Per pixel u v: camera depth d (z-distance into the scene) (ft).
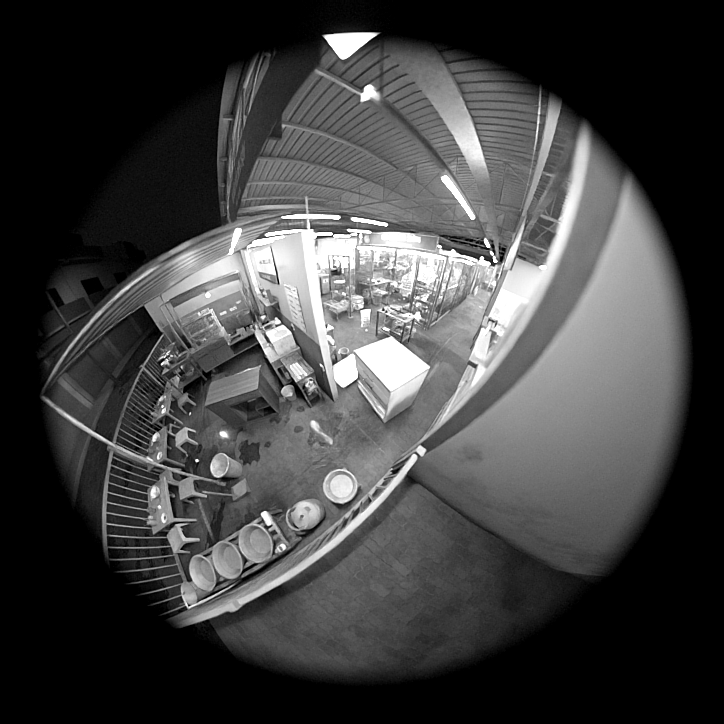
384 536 3.379
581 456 0.570
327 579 2.052
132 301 1.481
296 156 5.075
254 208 7.800
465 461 2.245
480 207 12.865
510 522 1.765
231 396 4.897
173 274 2.613
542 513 1.017
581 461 0.562
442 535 3.164
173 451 4.074
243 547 1.801
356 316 15.207
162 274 1.722
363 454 5.851
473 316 17.389
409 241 10.044
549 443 0.927
